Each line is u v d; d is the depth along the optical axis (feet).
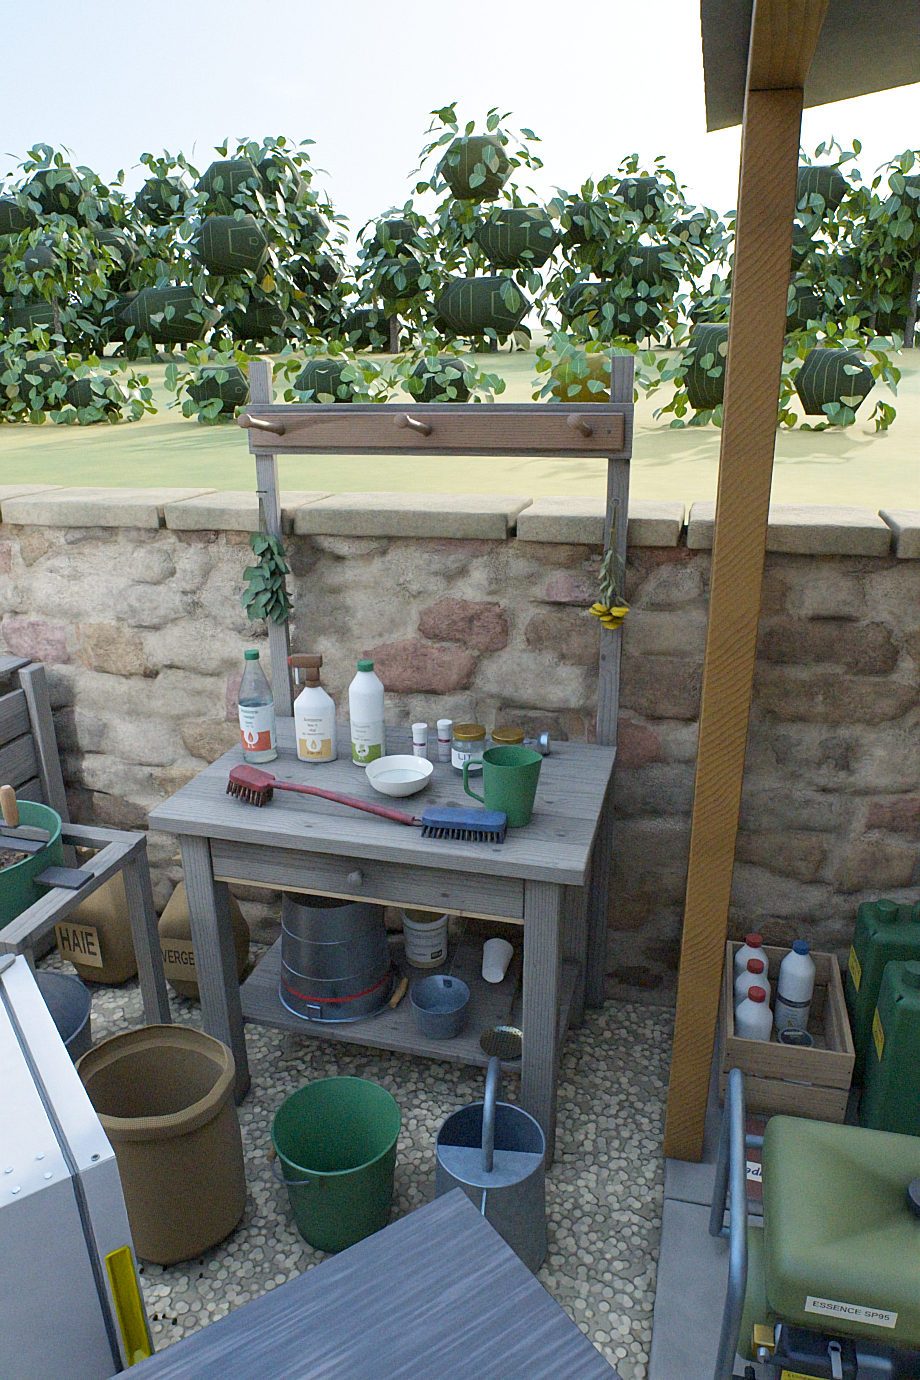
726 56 4.651
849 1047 6.452
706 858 5.558
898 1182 4.517
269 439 7.325
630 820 7.999
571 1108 7.274
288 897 7.105
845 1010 6.832
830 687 7.162
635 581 7.309
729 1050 6.615
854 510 7.316
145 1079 6.404
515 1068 6.729
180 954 8.146
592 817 6.335
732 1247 4.092
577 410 6.700
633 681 7.570
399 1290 3.359
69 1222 3.349
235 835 6.301
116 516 8.215
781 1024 7.449
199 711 8.832
